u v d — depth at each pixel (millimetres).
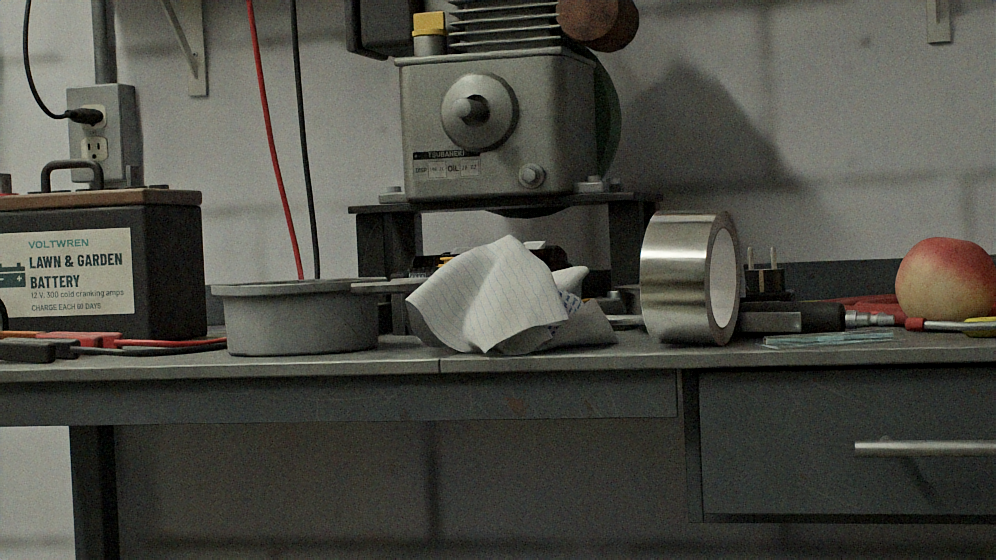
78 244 1609
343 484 1936
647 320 1226
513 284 1254
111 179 1953
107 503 1955
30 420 1355
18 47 2026
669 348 1243
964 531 1748
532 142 1554
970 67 1727
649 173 1823
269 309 1341
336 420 1283
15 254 1628
